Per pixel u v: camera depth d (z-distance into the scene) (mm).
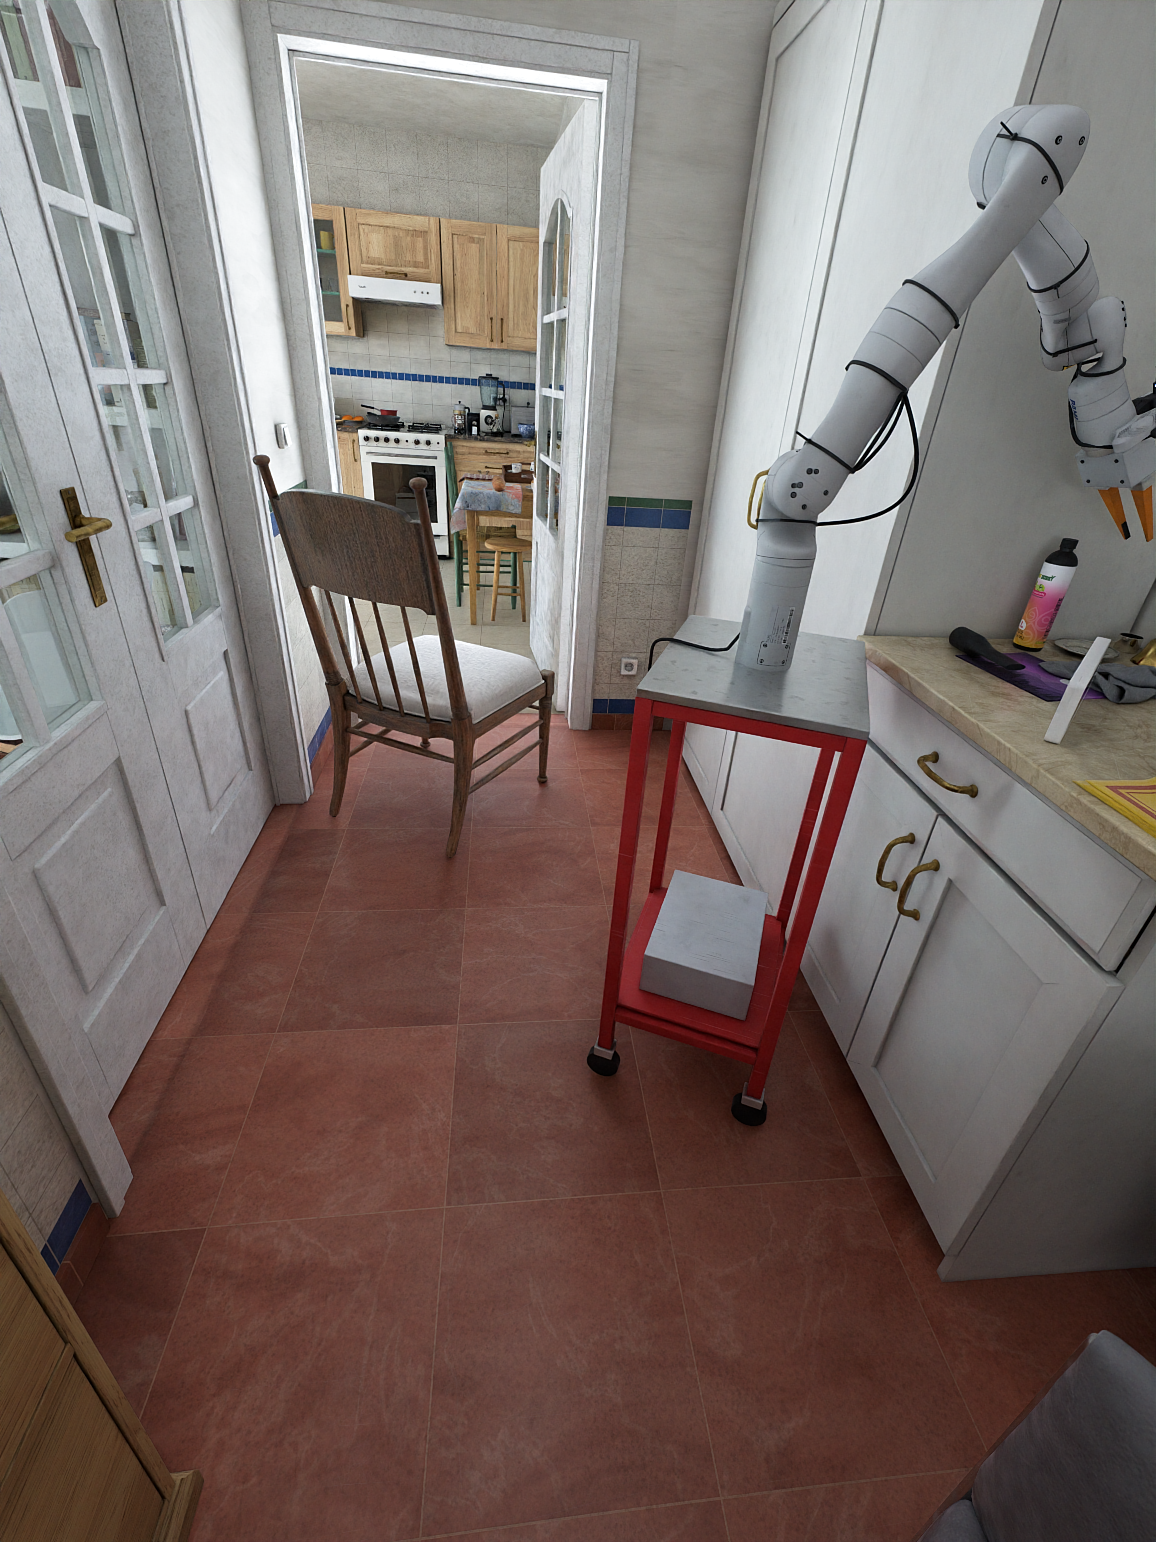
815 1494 963
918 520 1299
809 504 1005
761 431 1986
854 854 1456
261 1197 1244
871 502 1394
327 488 2397
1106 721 1083
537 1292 1144
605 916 1945
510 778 2574
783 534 1077
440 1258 1177
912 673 1219
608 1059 1469
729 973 1352
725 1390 1052
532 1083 1474
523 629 4090
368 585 1754
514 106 4037
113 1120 1351
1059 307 993
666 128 2031
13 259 1093
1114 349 1035
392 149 4652
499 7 1877
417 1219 1228
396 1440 981
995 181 854
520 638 3947
